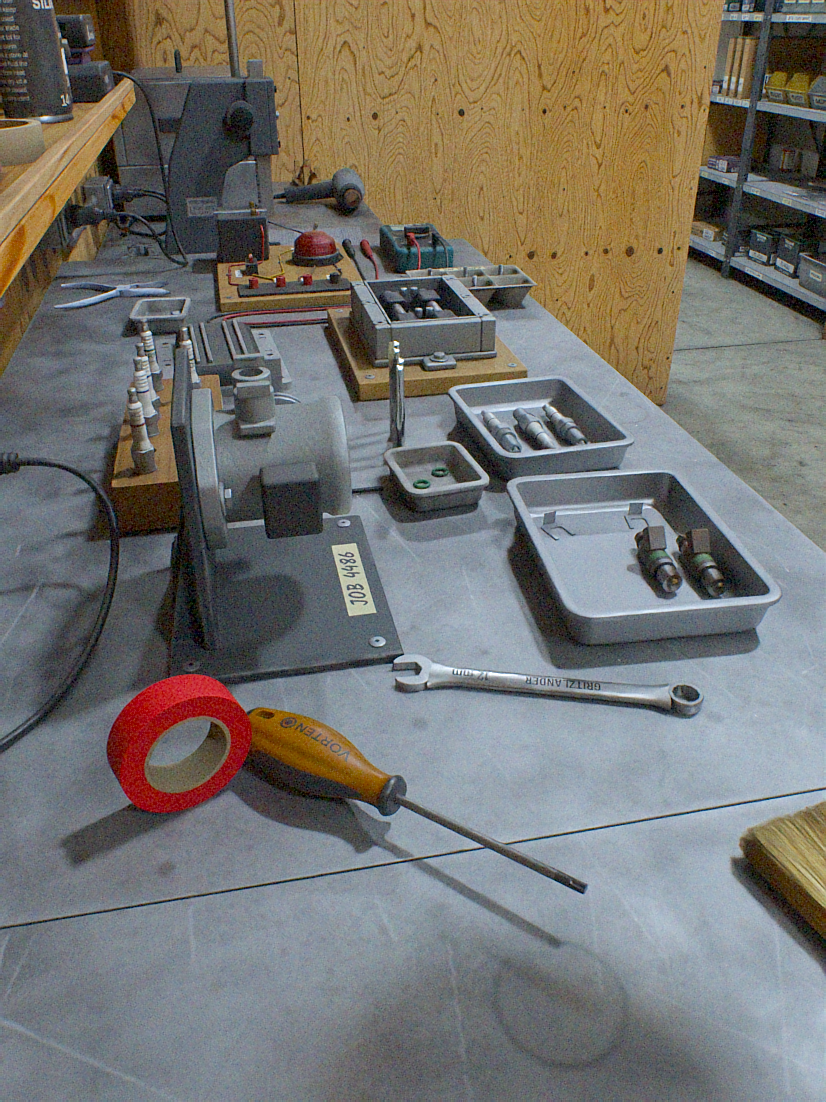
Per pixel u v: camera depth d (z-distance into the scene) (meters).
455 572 0.603
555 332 1.038
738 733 0.467
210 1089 0.316
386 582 0.594
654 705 0.484
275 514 0.483
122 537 0.649
